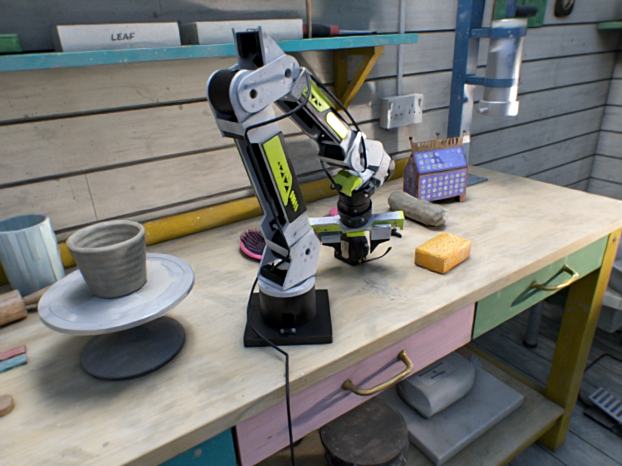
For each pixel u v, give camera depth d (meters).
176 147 1.055
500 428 1.363
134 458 0.527
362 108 1.323
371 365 0.775
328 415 0.754
